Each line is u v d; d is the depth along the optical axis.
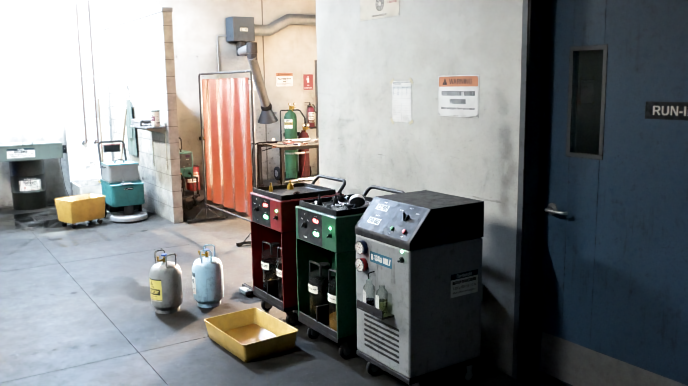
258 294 4.990
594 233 3.488
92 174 10.451
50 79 9.939
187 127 11.212
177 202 8.383
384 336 3.652
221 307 5.184
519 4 3.550
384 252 3.570
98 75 10.313
